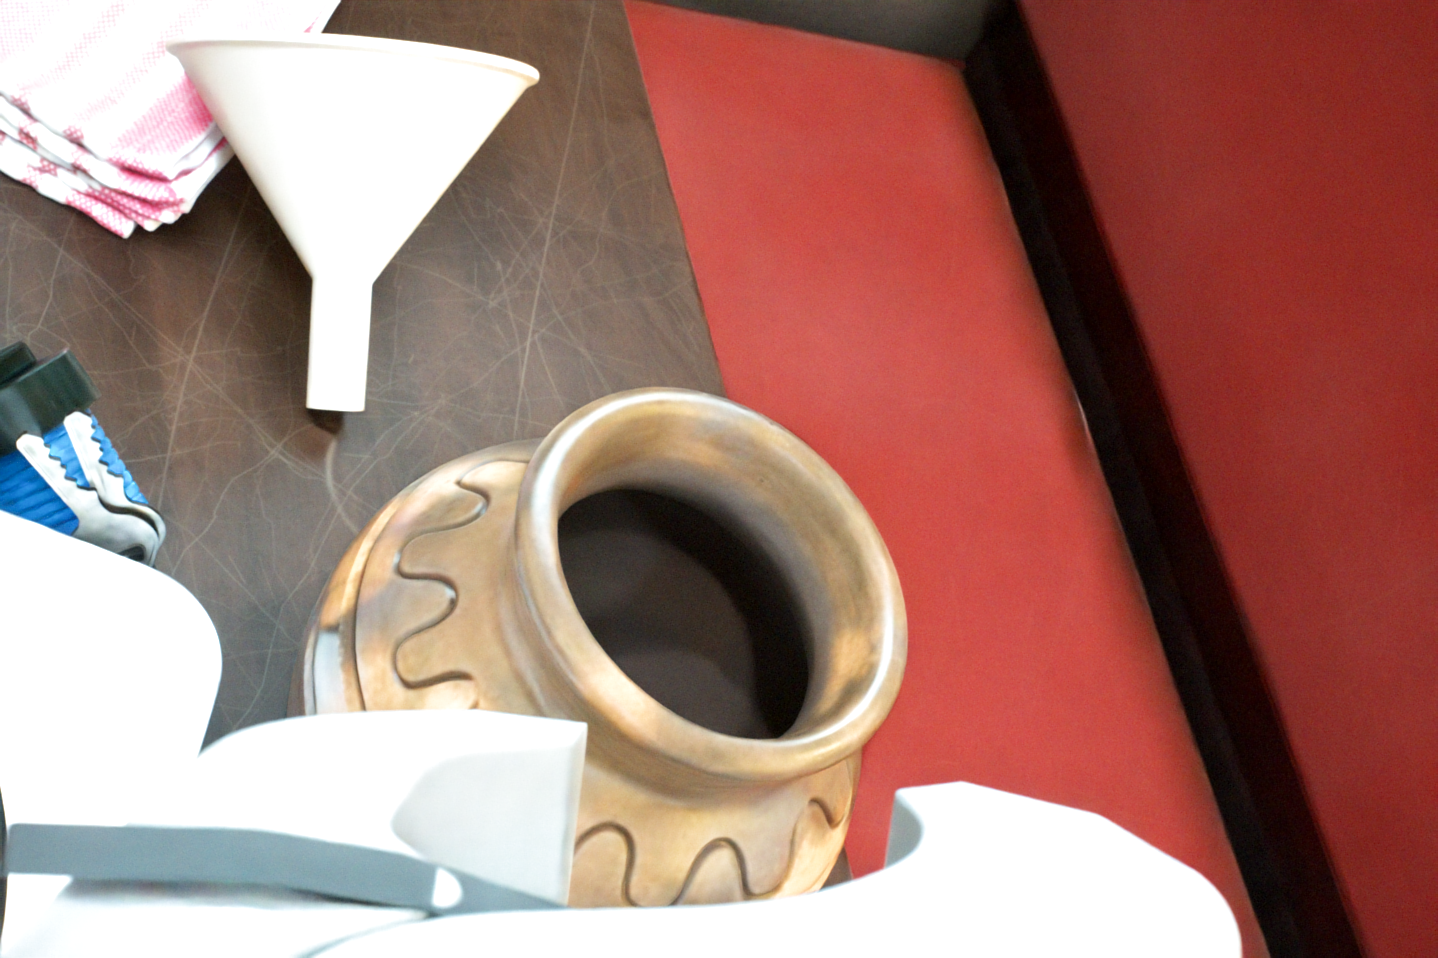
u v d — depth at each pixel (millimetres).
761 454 569
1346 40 1118
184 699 565
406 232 686
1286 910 1196
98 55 715
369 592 551
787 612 627
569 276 779
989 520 1234
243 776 165
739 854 545
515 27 830
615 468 559
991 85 1451
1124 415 1326
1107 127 1269
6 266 671
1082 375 1360
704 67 1314
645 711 505
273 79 645
